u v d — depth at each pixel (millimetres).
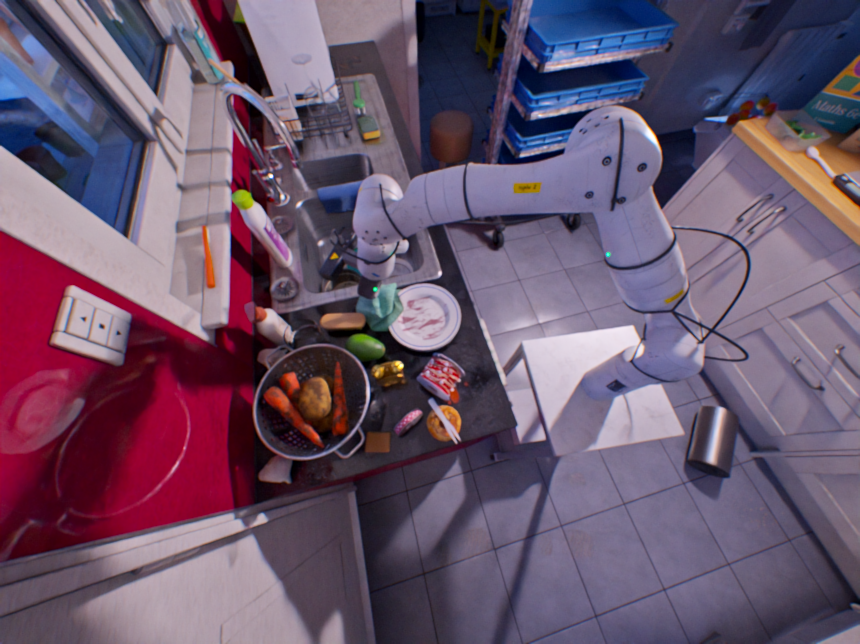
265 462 677
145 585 414
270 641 639
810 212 1117
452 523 1396
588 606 1274
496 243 2077
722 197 1385
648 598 1288
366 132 1145
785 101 2642
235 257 820
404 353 792
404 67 1639
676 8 1742
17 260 329
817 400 1230
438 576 1312
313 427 659
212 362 615
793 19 1985
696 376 1711
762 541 1379
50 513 305
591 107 1403
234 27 1325
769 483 1482
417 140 2015
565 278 1990
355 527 1382
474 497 1442
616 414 804
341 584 1091
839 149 1170
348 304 853
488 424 717
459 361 784
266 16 1006
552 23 1336
